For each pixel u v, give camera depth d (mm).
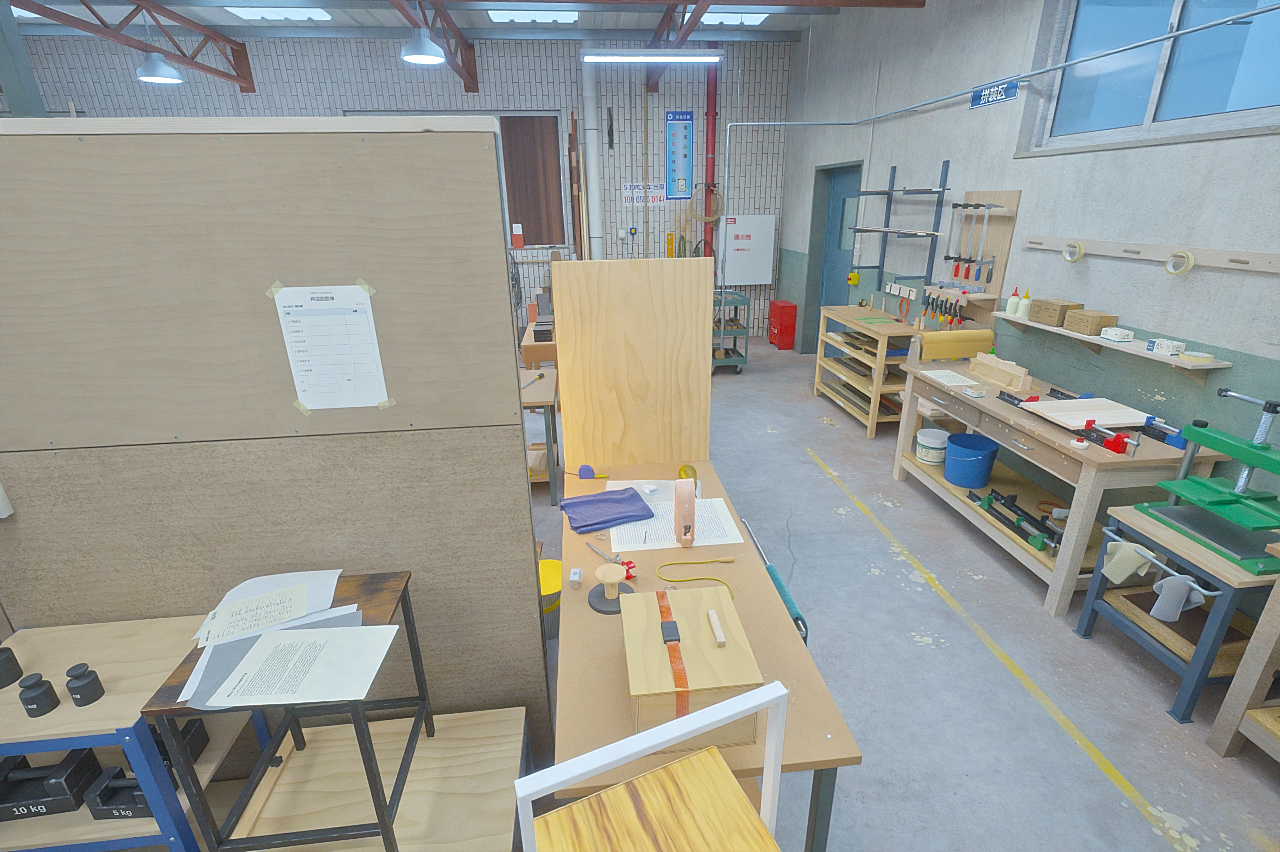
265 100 6572
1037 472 3507
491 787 1539
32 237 1255
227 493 1501
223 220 1282
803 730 1195
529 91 6818
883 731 2118
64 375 1359
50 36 6169
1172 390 2675
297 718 1628
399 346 1418
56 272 1283
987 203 3783
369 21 6036
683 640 1220
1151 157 2714
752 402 5545
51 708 1297
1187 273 2581
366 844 1407
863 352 4781
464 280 1380
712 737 1147
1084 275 3108
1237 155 2363
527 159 7165
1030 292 3486
